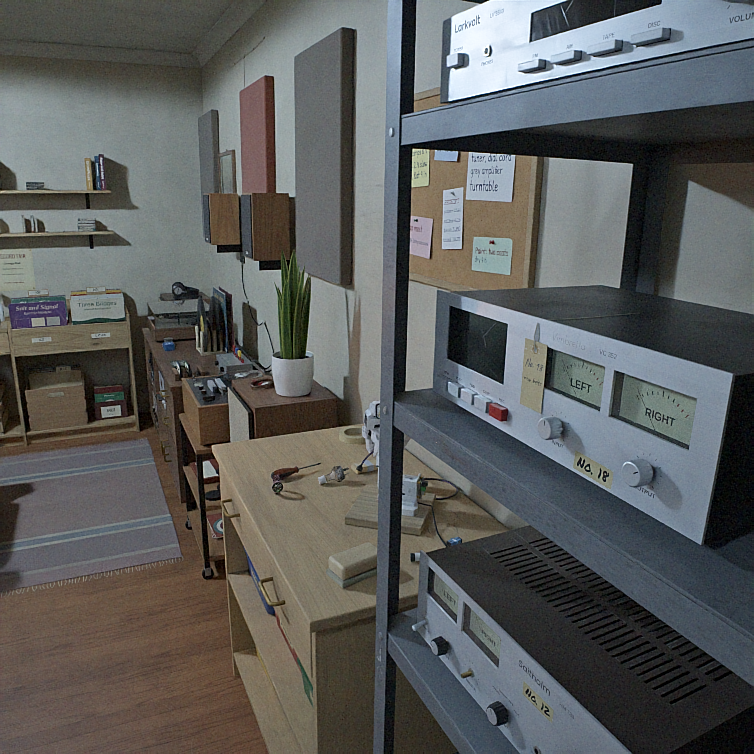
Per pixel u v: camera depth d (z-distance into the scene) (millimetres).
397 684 1218
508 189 1279
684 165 913
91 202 4041
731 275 864
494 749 716
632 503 520
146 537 2861
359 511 1423
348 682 1163
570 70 521
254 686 1868
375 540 1339
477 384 725
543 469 618
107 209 4093
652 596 450
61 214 3983
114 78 3907
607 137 858
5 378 4087
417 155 1602
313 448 1824
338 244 2073
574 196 1130
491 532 1378
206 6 2987
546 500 554
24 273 3977
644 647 682
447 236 1507
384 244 791
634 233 968
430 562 845
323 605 1119
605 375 535
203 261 4447
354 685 1171
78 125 3891
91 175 3848
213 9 3038
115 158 4033
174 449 2958
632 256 979
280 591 1295
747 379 437
